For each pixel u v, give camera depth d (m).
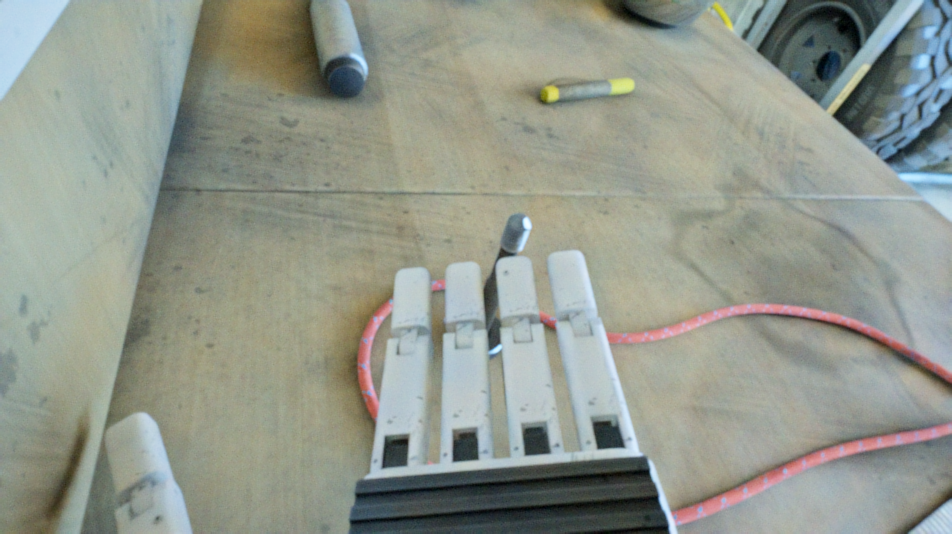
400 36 0.465
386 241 0.293
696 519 0.222
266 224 0.283
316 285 0.263
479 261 0.298
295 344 0.238
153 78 0.276
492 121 0.402
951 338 0.342
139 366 0.216
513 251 0.210
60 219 0.165
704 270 0.335
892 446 0.271
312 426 0.214
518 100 0.432
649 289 0.312
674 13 0.586
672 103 0.490
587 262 0.317
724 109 0.506
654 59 0.553
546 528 0.116
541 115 0.424
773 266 0.353
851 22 1.875
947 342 0.338
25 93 0.146
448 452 0.148
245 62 0.384
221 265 0.259
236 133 0.328
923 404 0.296
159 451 0.169
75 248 0.175
